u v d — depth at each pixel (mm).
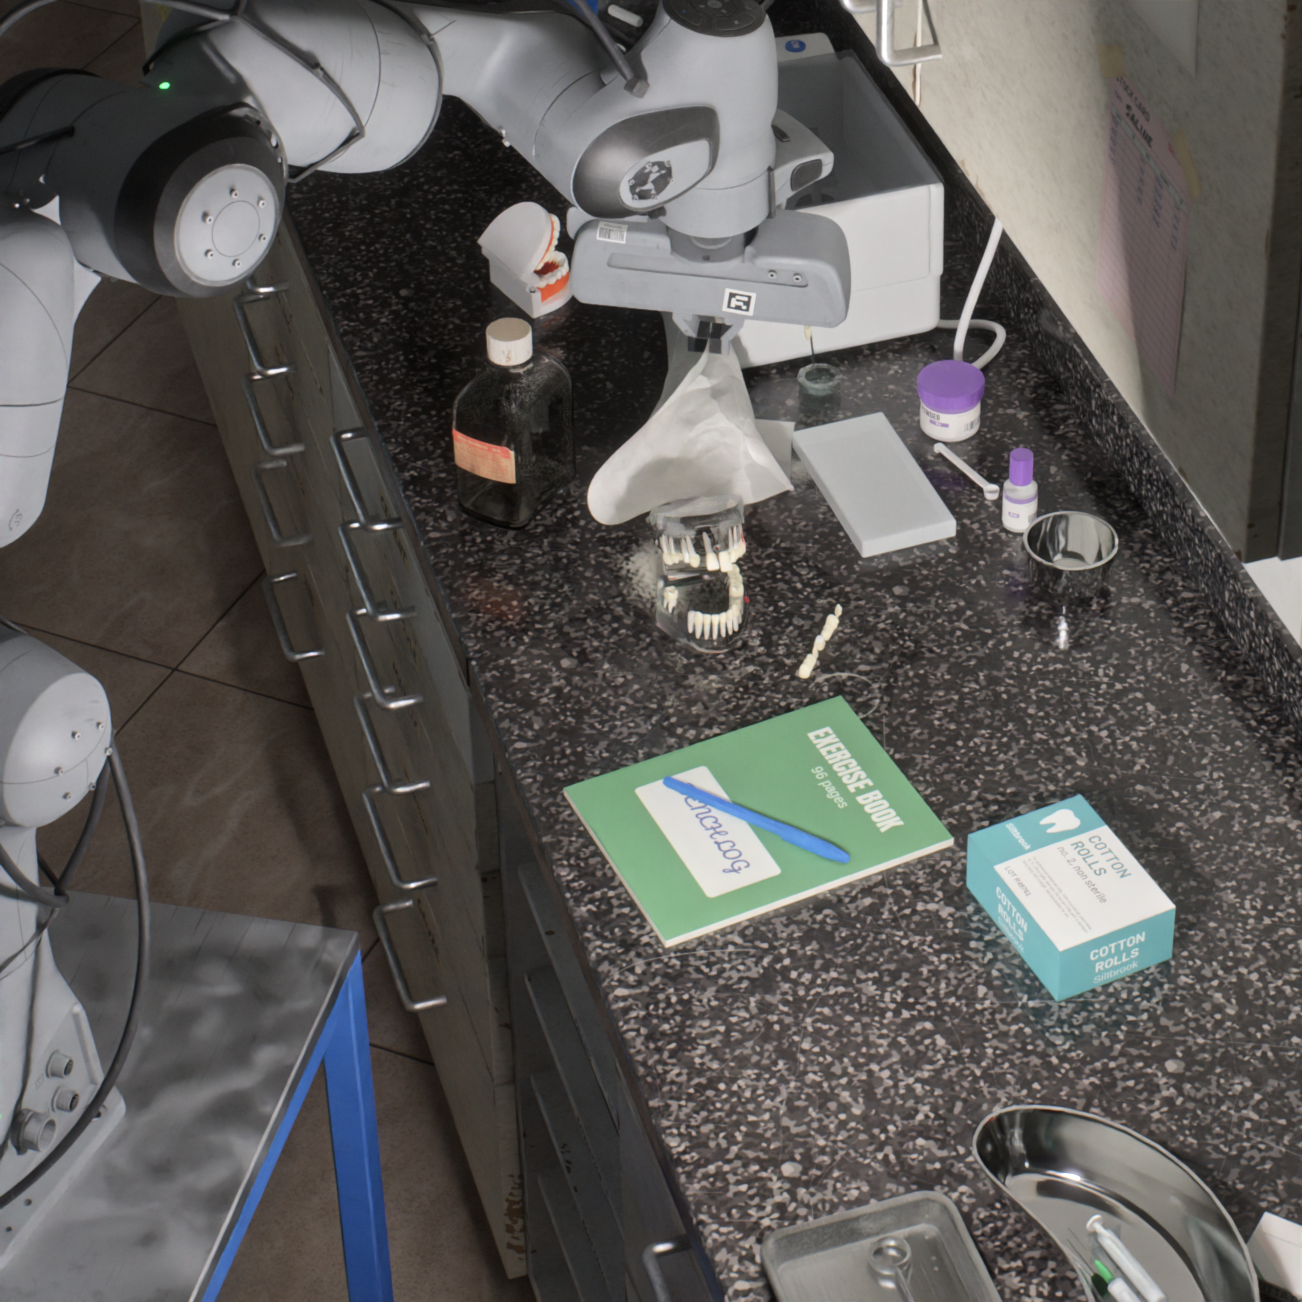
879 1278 2046
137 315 4422
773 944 2281
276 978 2345
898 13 2038
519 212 2888
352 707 3334
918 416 2781
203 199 2017
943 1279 2046
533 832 2380
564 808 2387
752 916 2303
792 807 2384
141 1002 2101
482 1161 3034
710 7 2388
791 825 2369
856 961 2270
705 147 2384
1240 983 2260
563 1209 2906
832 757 2428
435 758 2887
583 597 2580
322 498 3277
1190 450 1718
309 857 3599
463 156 3096
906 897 2321
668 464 2626
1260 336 1611
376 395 2789
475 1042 2949
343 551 3201
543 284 2888
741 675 2509
